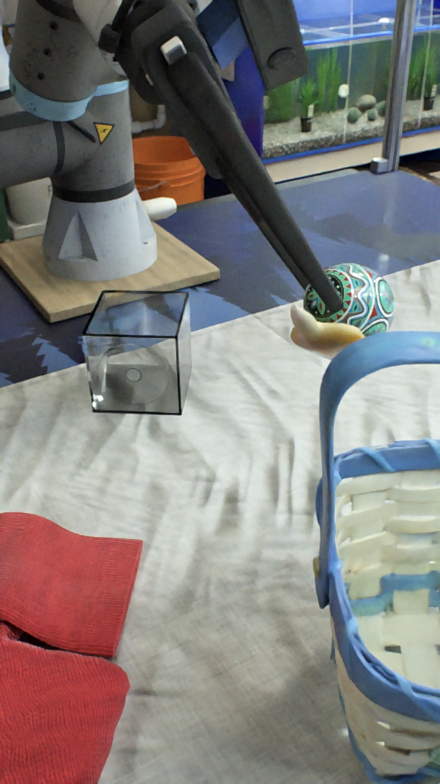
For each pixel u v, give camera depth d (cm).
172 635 46.2
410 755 33.6
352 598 45.1
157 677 43.8
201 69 37.1
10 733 37.8
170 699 42.6
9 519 51.0
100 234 82.0
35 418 64.9
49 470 59.2
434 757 32.7
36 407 66.3
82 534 53.4
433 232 97.3
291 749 40.1
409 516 43.1
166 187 239.6
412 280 85.8
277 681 43.5
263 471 58.7
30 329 77.9
